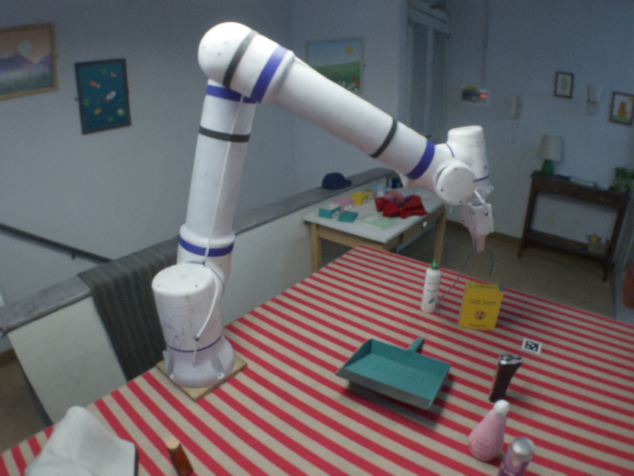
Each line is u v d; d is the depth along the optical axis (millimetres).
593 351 1000
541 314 1214
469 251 3428
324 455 754
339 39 2876
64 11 1692
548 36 2716
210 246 973
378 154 799
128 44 2090
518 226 3486
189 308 845
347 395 926
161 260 1512
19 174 1775
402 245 3470
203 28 2484
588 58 2560
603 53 2458
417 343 1064
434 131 3414
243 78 702
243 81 707
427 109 3183
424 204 2362
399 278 1489
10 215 1781
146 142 2410
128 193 2400
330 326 1205
